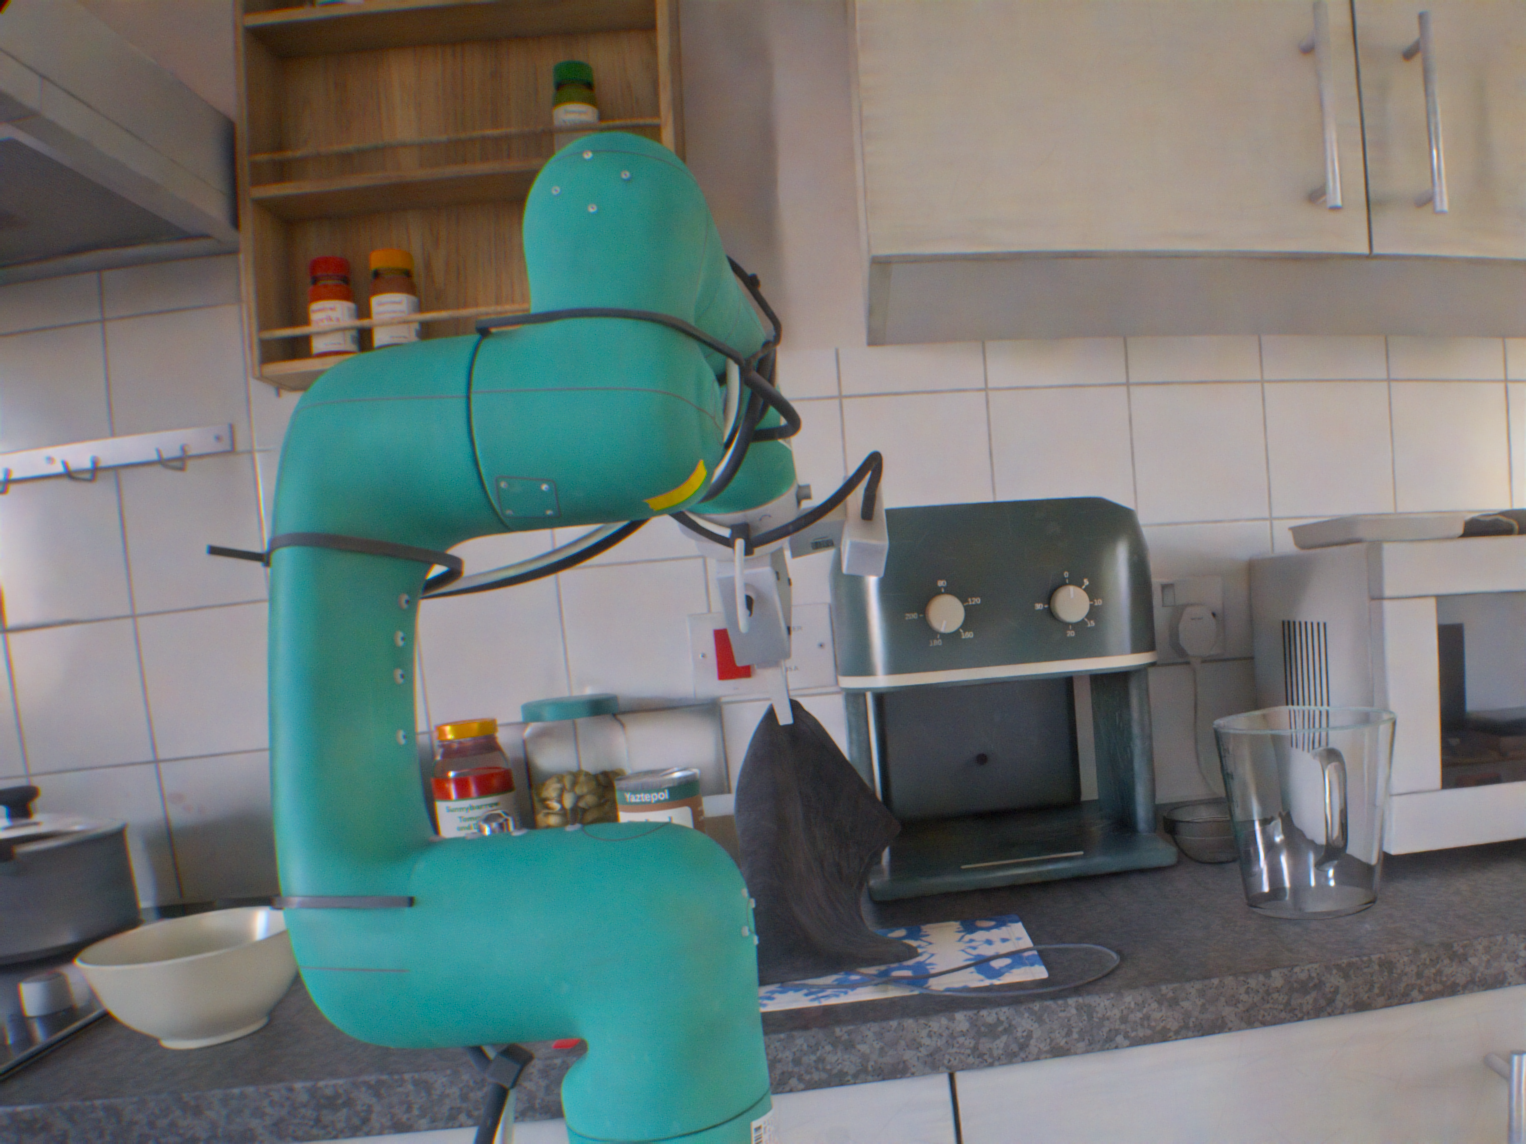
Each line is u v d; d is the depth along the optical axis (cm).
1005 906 91.9
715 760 120.4
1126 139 89.1
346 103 102.5
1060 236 89.2
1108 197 89.5
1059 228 89.1
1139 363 123.8
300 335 105.1
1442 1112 80.1
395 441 40.5
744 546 68.7
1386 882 91.2
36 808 105.0
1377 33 92.0
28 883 86.1
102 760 106.1
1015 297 102.7
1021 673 91.8
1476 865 94.3
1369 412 130.1
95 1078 61.6
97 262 97.0
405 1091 62.5
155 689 106.4
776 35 111.3
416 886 39.5
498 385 40.9
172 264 100.8
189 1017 64.4
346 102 102.5
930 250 87.3
